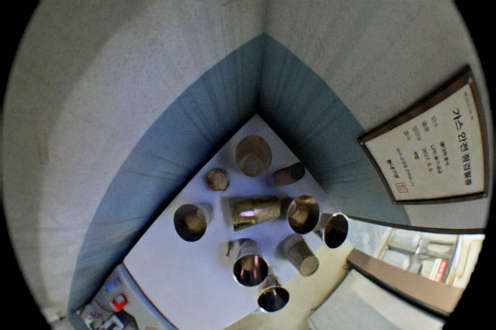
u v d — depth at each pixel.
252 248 0.370
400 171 0.204
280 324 1.024
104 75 0.114
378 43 0.123
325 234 0.416
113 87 0.140
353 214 0.539
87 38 0.059
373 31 0.116
